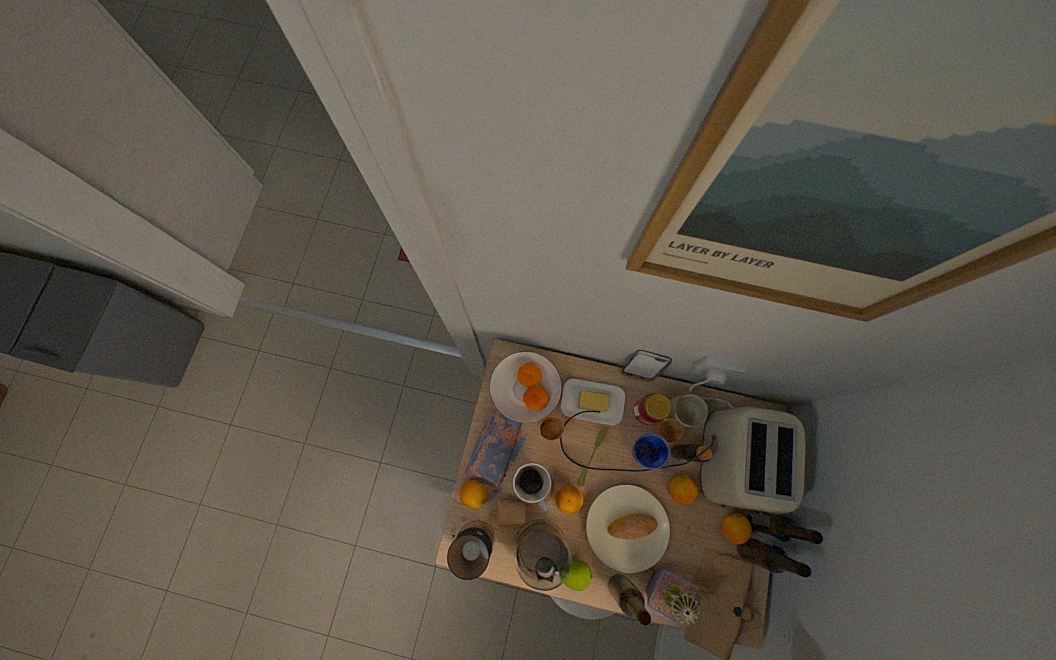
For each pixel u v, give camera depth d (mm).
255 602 1747
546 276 766
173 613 1740
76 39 1279
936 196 387
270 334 1994
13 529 1814
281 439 1889
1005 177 352
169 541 1800
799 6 262
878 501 846
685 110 372
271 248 2089
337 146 2212
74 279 1541
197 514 1823
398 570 1770
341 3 339
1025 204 373
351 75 408
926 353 703
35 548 1797
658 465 1060
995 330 589
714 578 1057
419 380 1943
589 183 495
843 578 887
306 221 2120
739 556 1084
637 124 399
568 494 1056
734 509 1108
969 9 252
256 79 2305
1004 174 350
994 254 436
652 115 386
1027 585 581
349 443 1883
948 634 664
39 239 1436
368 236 2100
